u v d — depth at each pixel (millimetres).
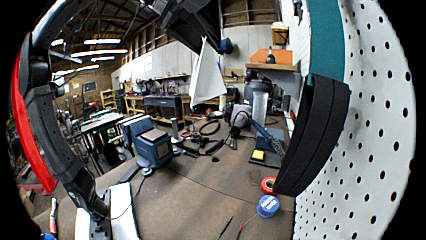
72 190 102
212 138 647
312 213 111
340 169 87
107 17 1785
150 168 393
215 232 201
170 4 99
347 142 84
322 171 135
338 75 76
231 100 2087
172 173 396
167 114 3733
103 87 5572
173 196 302
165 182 352
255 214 238
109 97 6106
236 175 384
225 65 2422
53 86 1285
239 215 242
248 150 525
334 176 95
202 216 244
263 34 1809
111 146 1387
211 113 1023
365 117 54
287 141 572
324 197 100
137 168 397
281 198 269
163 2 108
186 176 385
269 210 215
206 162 458
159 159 400
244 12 1862
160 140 390
